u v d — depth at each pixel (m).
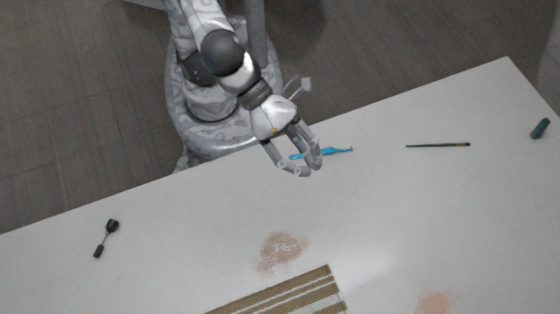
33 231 1.143
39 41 2.476
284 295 1.055
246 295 1.056
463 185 1.185
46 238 1.133
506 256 1.093
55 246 1.123
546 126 1.197
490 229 1.126
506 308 1.036
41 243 1.127
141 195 1.186
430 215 1.147
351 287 1.064
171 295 1.062
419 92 1.330
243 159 1.232
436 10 2.540
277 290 1.060
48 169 2.095
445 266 1.084
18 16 2.570
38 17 2.564
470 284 1.063
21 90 2.317
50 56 2.424
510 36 2.440
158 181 1.204
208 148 1.276
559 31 2.451
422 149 1.238
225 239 1.125
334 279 1.070
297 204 1.167
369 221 1.141
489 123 1.275
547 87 2.274
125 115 2.233
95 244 1.124
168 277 1.082
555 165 1.209
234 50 0.765
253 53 1.343
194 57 1.137
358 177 1.201
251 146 1.253
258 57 1.353
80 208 1.171
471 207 1.155
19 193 2.039
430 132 1.264
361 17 2.524
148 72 2.360
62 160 2.117
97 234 1.136
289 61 2.381
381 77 2.321
